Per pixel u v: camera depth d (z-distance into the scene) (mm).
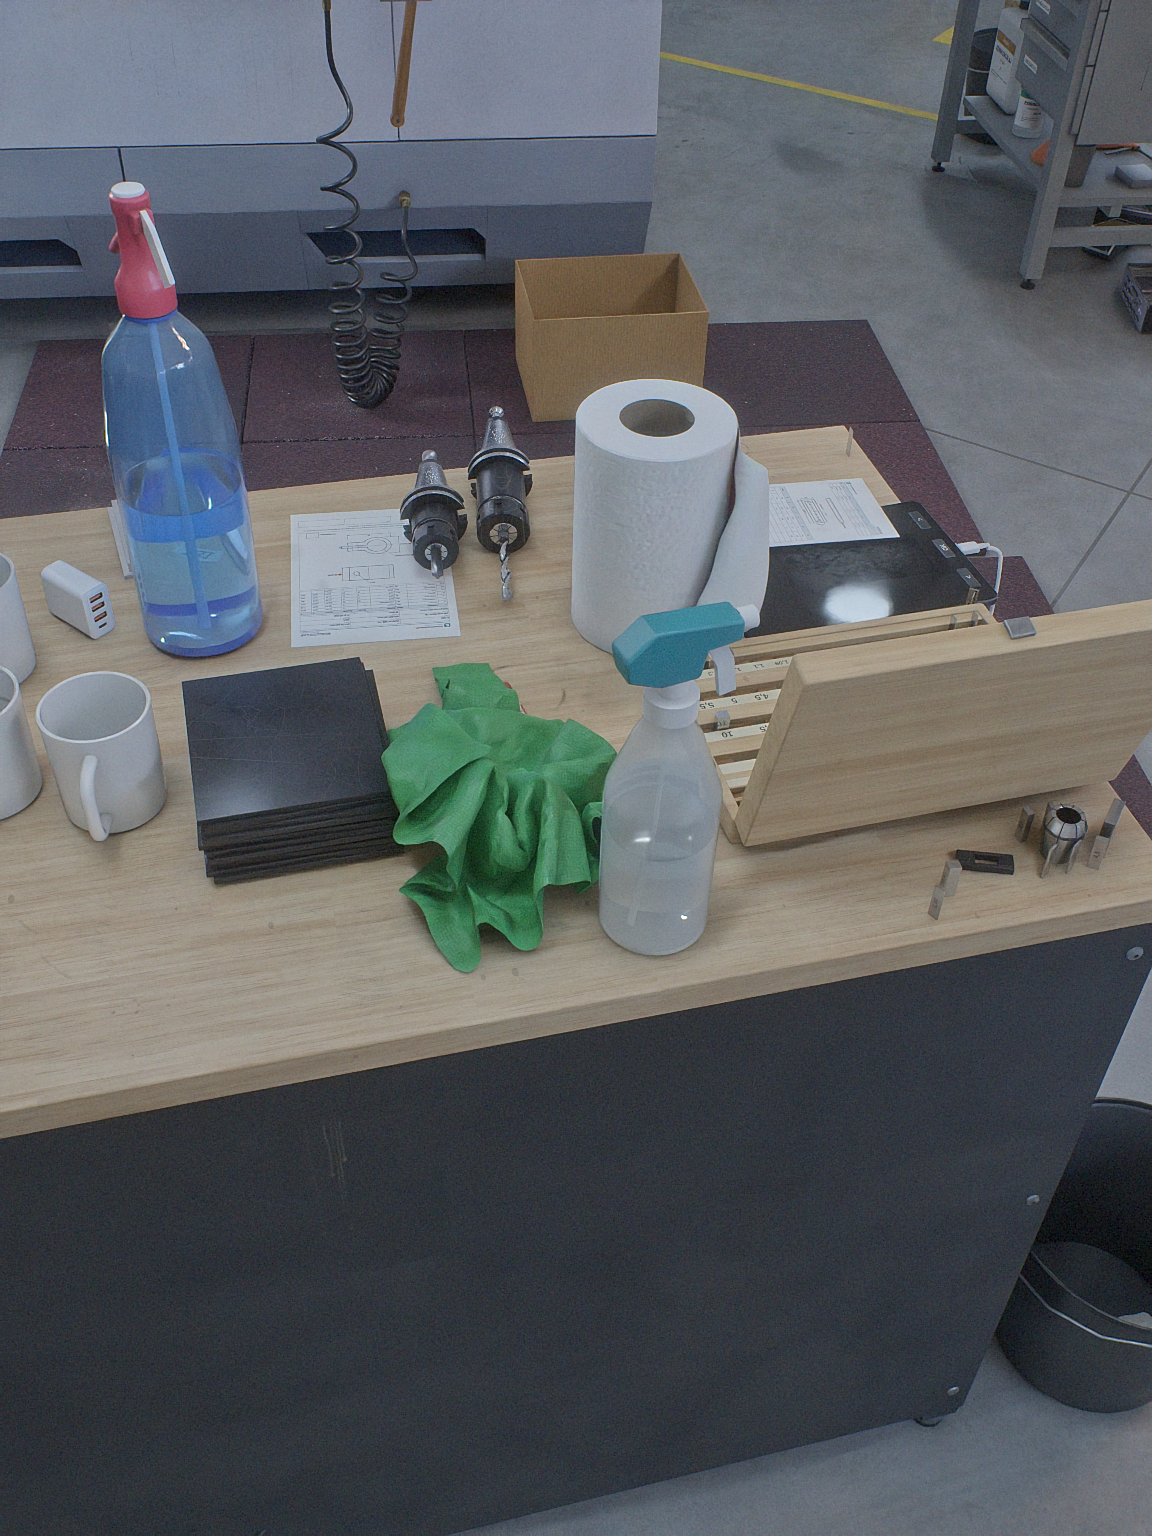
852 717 1002
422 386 3456
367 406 3335
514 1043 1054
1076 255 4112
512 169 3340
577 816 1087
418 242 3567
